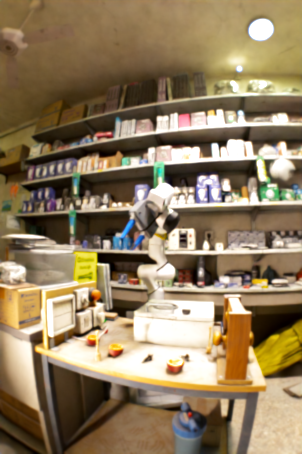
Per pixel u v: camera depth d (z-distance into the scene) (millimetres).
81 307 796
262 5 1334
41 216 2621
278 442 691
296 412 894
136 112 2349
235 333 477
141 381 507
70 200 2272
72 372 836
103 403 943
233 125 1899
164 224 908
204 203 1866
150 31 1793
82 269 1210
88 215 2514
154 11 1541
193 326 723
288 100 1907
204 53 2078
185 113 2357
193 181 2306
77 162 2455
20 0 1180
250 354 616
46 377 602
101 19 1599
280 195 1765
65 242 2616
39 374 638
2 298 693
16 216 2474
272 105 2041
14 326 656
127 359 611
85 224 2531
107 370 537
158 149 2092
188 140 2279
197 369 548
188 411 596
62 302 700
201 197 1883
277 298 1571
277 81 2228
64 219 2679
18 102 2749
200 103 2156
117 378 543
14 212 2993
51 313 628
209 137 2192
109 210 2087
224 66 2254
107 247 2033
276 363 1356
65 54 2010
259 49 1898
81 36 1786
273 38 1701
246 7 1395
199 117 2029
